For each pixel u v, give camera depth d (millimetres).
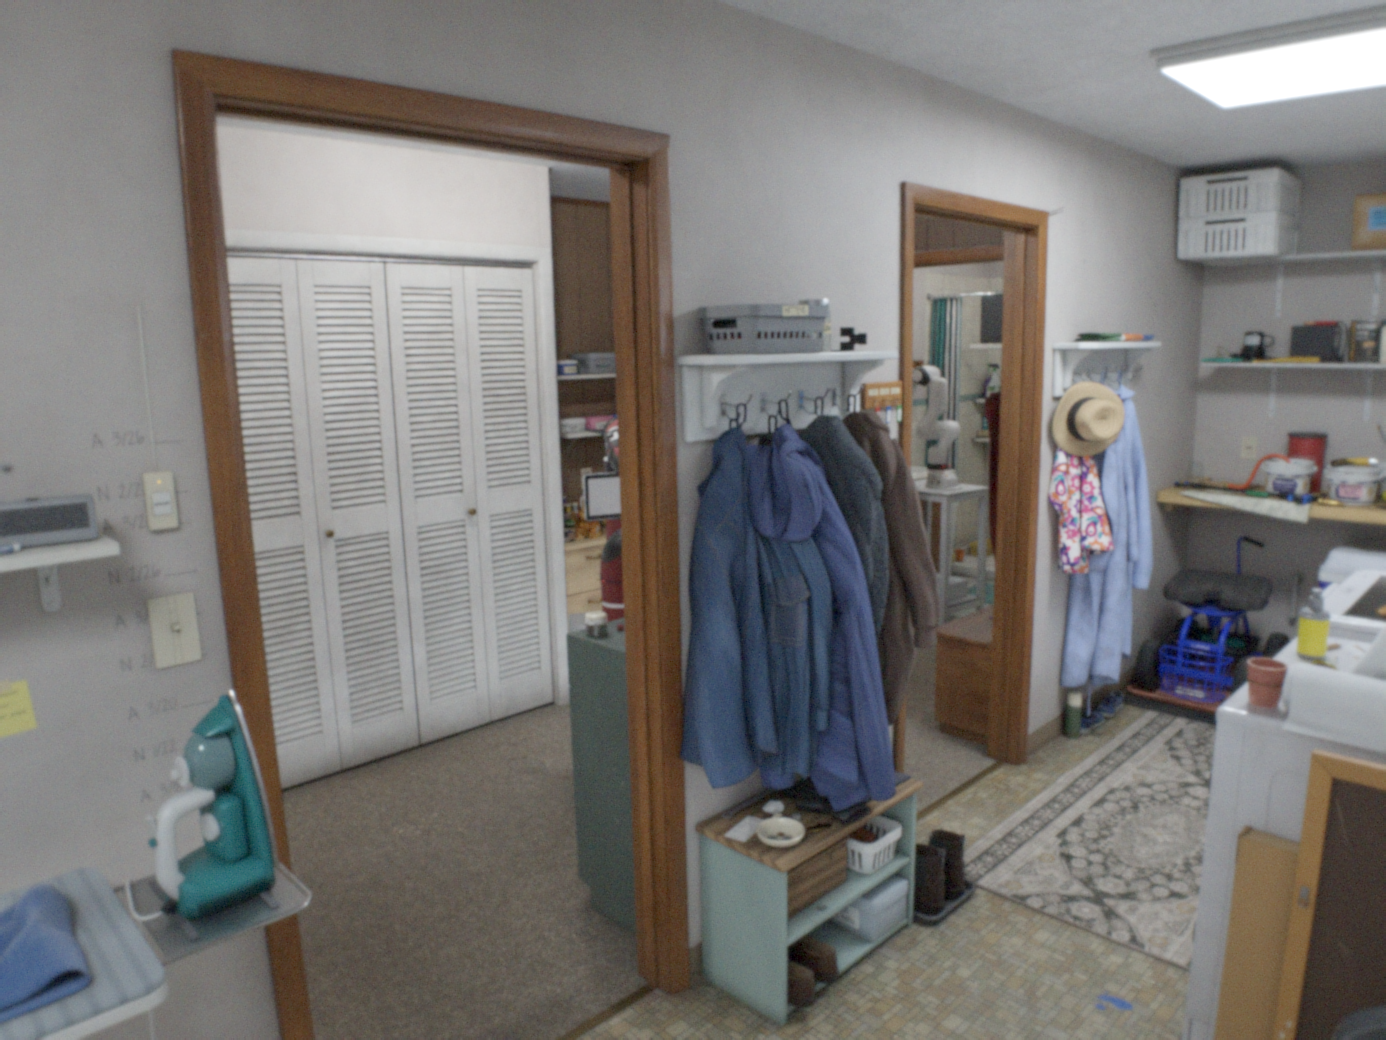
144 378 1416
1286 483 4177
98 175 1339
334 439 3596
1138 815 3265
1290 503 4040
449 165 3756
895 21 2310
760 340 2121
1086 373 3573
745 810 2472
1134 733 3953
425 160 3682
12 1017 1036
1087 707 4148
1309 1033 1736
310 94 1528
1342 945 1678
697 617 2247
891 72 2647
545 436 4236
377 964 2551
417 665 3941
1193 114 3255
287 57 1507
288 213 3336
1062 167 3440
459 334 3910
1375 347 4019
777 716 2256
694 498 2280
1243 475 4639
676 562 2239
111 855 1450
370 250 3557
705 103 2164
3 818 1339
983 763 3734
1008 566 3600
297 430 3480
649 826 2360
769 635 2233
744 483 2198
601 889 2762
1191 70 2531
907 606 2554
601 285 5157
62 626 1372
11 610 1323
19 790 1351
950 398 6676
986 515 5552
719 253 2249
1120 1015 2278
